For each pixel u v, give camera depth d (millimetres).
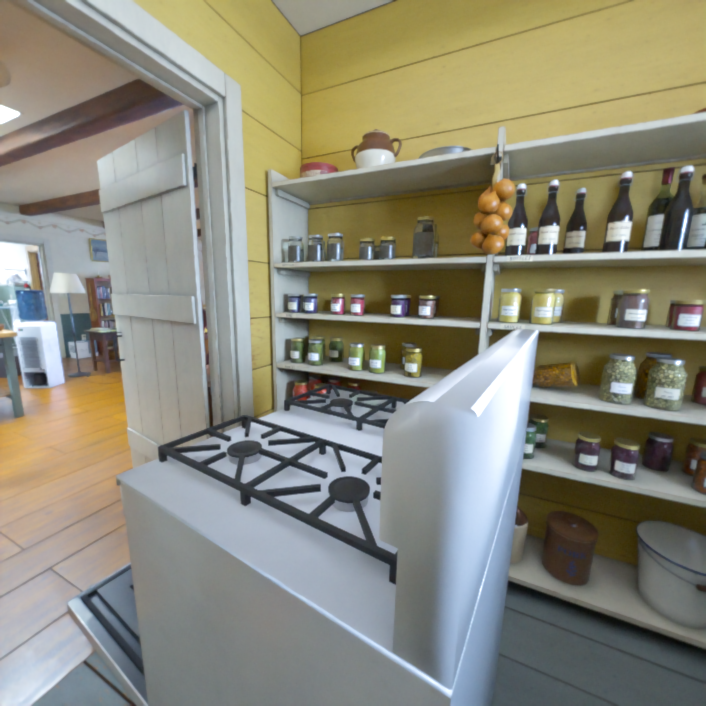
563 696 1067
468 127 1491
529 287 1485
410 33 1528
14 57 1957
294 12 1611
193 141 3014
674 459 1358
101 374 5049
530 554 1524
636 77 1226
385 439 301
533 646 1219
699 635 1169
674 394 1097
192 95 1295
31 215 5525
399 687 335
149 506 587
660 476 1230
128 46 1041
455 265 1395
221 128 1362
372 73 1630
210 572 505
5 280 7189
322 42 1713
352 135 1722
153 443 2024
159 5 1095
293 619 412
